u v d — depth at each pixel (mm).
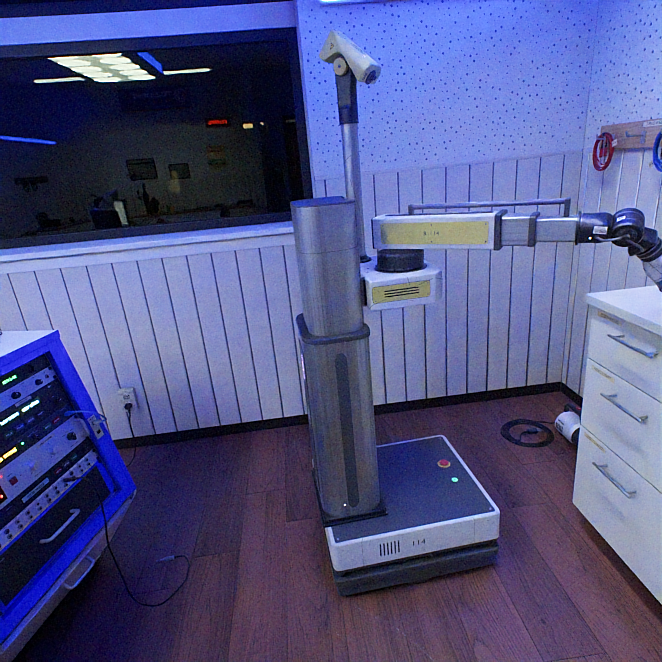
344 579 1513
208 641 1479
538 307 2528
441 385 2631
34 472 1371
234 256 2273
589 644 1370
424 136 2178
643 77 1868
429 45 2055
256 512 1999
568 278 2488
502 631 1425
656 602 1475
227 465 2334
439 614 1492
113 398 2458
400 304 1349
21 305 2251
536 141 2237
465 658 1360
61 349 1524
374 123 2137
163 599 1639
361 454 1479
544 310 2537
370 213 2268
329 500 1535
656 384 1275
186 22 2110
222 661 1416
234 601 1603
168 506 2089
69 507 1453
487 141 2214
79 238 2382
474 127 2187
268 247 2274
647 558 1401
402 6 1996
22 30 2064
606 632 1399
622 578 1560
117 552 1863
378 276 1360
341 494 1517
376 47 2036
